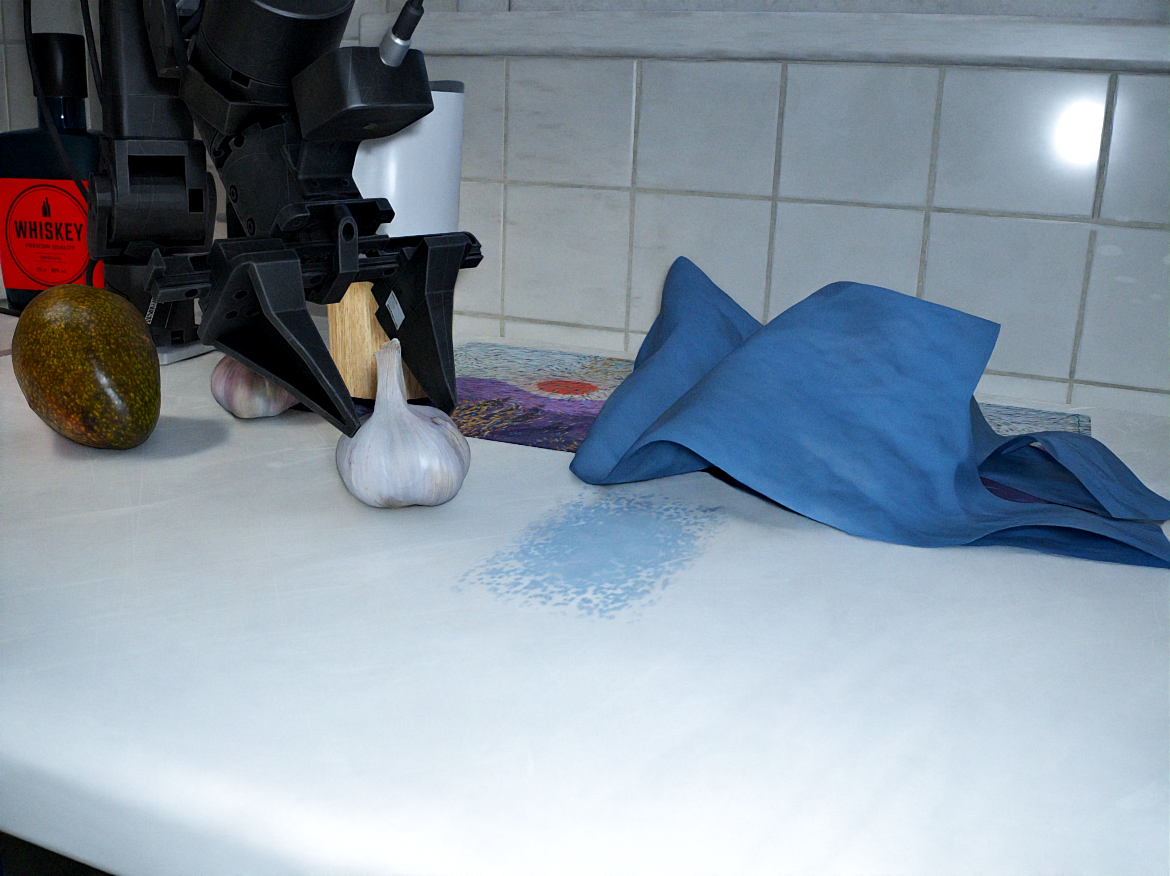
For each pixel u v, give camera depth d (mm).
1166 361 737
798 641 392
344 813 284
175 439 602
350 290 666
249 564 439
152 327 789
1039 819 291
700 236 840
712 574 448
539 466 580
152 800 297
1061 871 270
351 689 347
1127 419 730
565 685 355
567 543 474
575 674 362
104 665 354
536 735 325
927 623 410
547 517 506
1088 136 724
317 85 461
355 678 353
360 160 640
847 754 321
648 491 547
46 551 443
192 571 430
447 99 648
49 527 468
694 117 821
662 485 557
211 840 290
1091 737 333
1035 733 335
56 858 833
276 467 561
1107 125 719
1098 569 468
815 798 298
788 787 303
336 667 360
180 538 463
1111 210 729
